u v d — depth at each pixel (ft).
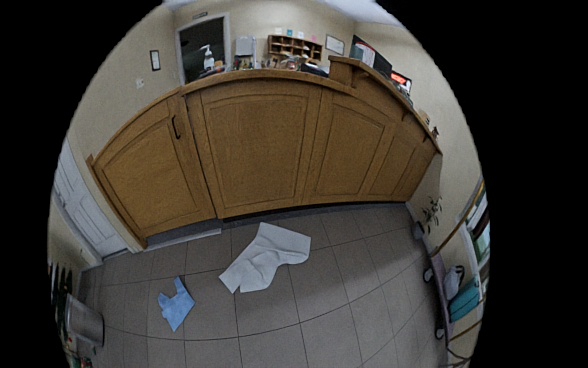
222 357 2.338
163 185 2.254
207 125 1.771
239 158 2.381
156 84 2.589
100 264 2.863
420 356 1.765
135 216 2.447
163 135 1.563
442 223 2.422
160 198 2.439
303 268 3.239
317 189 3.335
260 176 2.787
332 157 2.658
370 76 1.095
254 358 2.371
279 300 2.909
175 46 2.441
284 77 1.312
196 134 1.798
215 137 1.957
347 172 3.013
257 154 2.400
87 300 1.955
